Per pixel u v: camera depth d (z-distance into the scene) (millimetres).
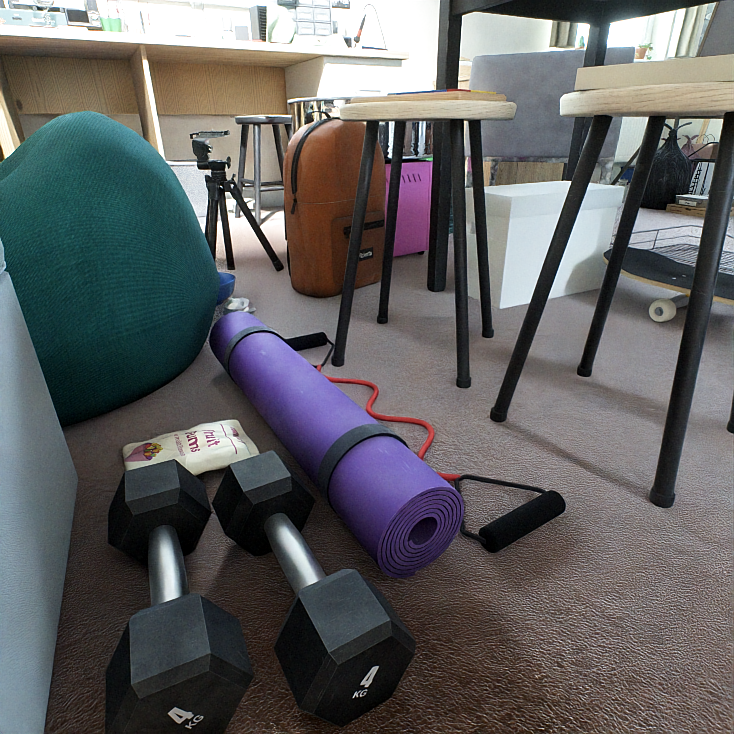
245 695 410
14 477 417
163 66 2449
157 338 779
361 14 2848
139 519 493
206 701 357
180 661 344
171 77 2482
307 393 653
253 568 528
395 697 407
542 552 544
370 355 1021
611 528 575
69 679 423
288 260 1414
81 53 2143
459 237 814
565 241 655
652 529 573
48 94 2285
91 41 1859
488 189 1280
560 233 652
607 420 787
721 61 452
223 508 530
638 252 1336
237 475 529
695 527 576
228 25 2475
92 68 2323
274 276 1577
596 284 1419
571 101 569
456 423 783
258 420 797
